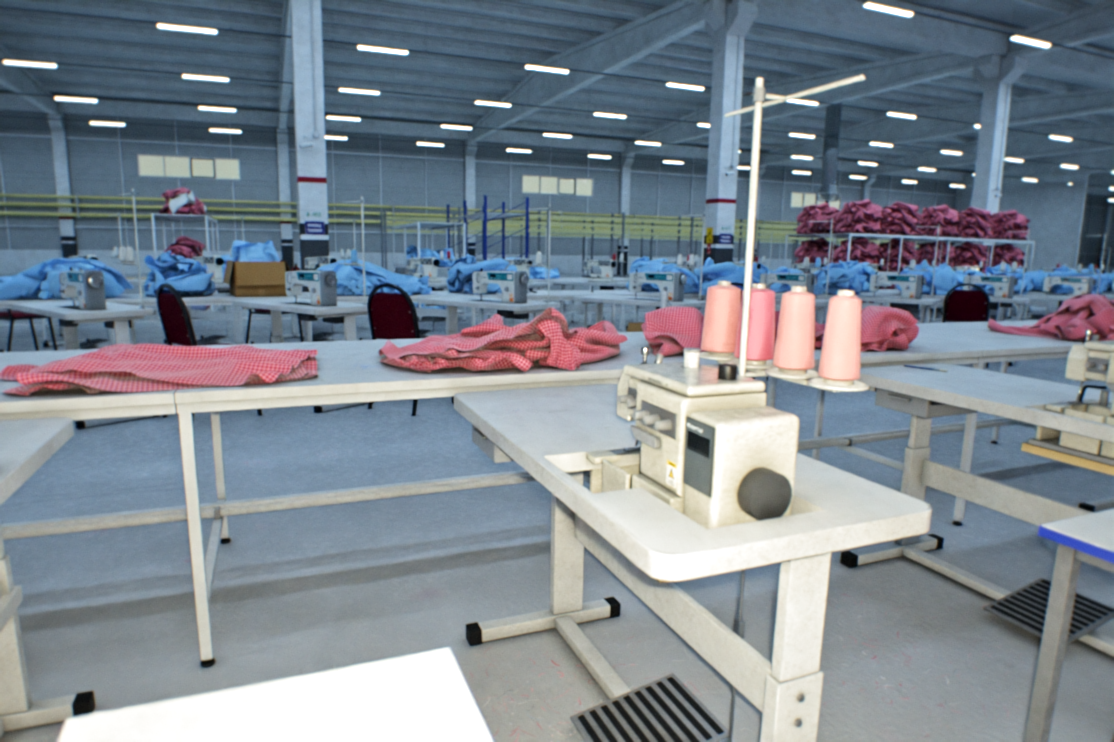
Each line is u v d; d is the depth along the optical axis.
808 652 1.204
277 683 0.757
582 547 2.181
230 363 1.990
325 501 2.675
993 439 4.479
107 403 1.729
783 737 1.211
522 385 2.164
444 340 2.486
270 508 2.601
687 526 1.067
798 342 1.309
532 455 1.429
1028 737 1.308
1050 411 2.038
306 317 4.958
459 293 6.880
